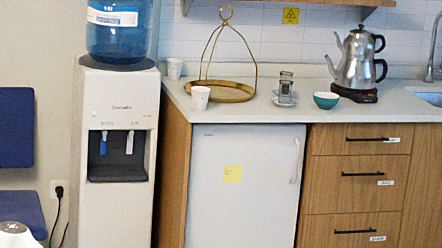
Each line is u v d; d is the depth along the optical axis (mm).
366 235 4024
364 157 3912
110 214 3919
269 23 4241
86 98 3752
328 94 3900
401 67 4452
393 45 4434
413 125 3931
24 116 3975
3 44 3961
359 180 3937
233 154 3784
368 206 3985
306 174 3891
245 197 3853
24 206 3821
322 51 4347
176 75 4086
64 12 3992
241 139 3775
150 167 3911
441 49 4509
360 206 3974
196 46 4182
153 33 4122
